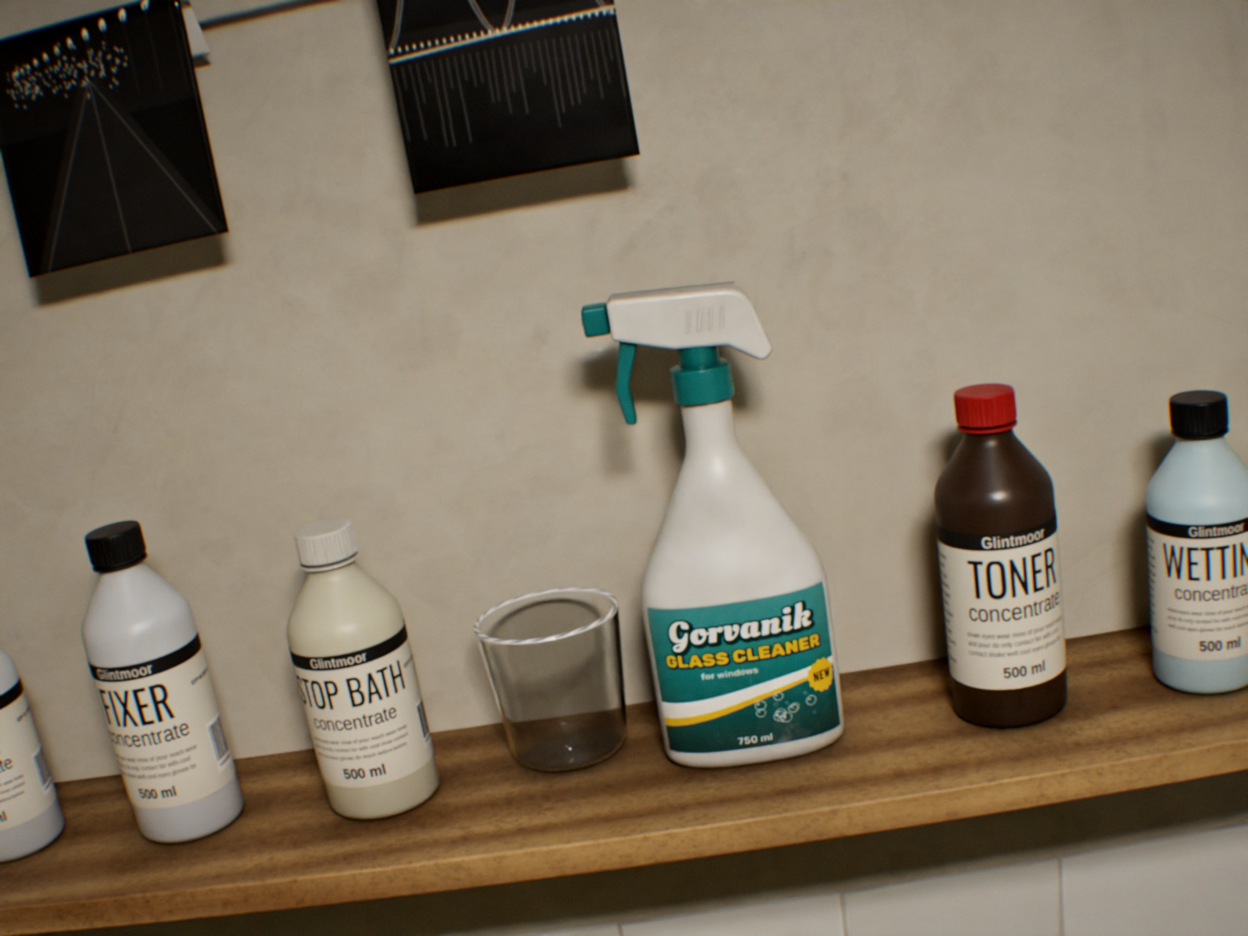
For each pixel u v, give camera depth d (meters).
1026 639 0.828
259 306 0.901
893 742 0.863
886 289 0.887
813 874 1.022
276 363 0.913
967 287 0.884
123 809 0.954
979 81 0.842
